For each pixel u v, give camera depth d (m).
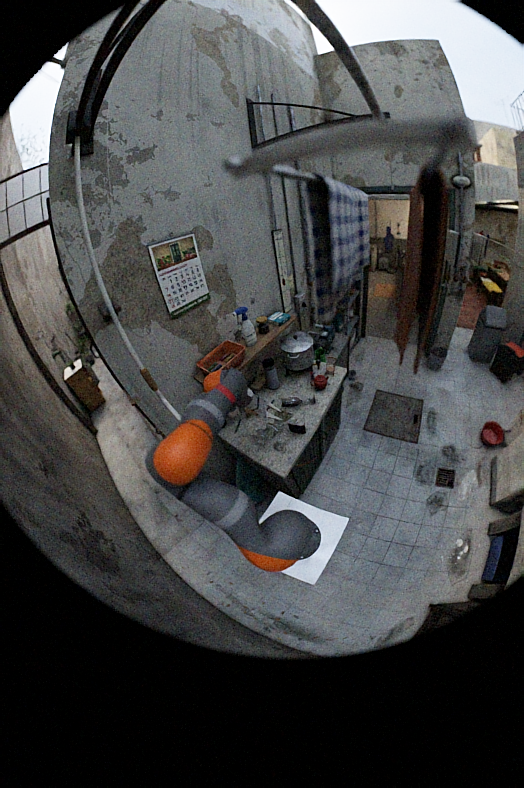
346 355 2.225
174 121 0.552
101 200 0.441
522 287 1.639
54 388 1.128
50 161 0.197
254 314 1.325
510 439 0.909
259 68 0.767
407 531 0.737
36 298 1.514
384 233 5.859
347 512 1.023
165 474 0.292
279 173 0.243
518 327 1.684
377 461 1.390
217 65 0.536
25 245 1.251
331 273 0.529
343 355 2.099
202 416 0.489
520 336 1.601
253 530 0.305
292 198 1.478
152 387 0.575
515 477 0.506
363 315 2.955
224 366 0.906
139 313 0.677
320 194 0.410
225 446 1.206
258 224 1.211
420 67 0.791
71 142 0.190
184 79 0.459
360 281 2.566
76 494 0.416
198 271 0.899
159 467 0.295
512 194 2.889
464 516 0.632
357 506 1.054
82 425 1.337
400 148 1.541
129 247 0.593
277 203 1.332
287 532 0.334
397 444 1.492
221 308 1.074
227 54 0.527
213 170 0.833
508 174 2.793
